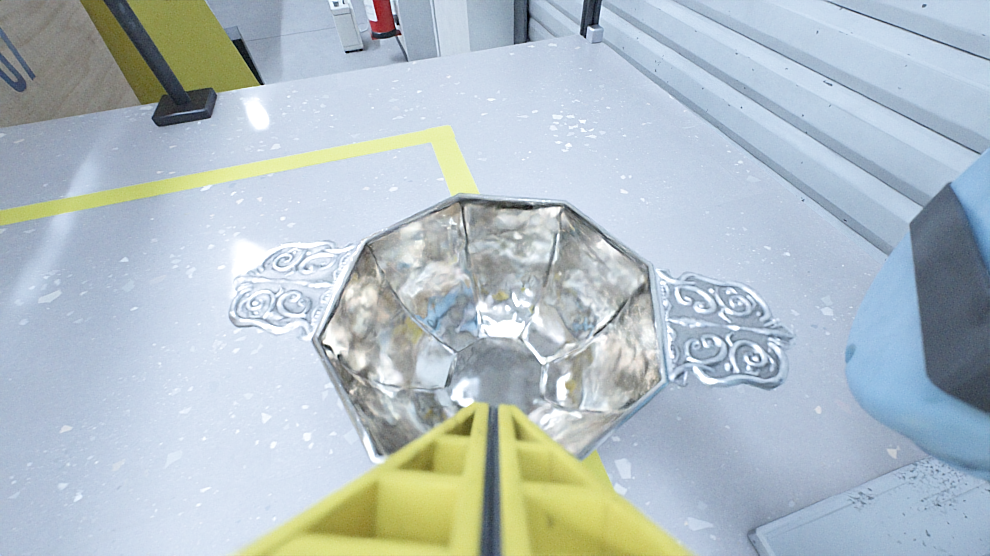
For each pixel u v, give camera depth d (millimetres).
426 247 213
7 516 209
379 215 350
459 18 1088
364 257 186
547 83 497
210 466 221
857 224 409
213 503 209
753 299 161
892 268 117
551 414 199
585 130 426
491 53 559
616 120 436
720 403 234
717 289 163
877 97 364
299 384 251
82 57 1083
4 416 243
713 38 508
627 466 214
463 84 502
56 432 236
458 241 223
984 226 86
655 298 159
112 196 379
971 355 63
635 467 214
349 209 356
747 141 503
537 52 556
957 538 180
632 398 164
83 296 302
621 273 187
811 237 316
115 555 196
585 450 124
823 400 233
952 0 301
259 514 205
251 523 203
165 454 226
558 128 430
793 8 409
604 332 206
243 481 216
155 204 370
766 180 363
